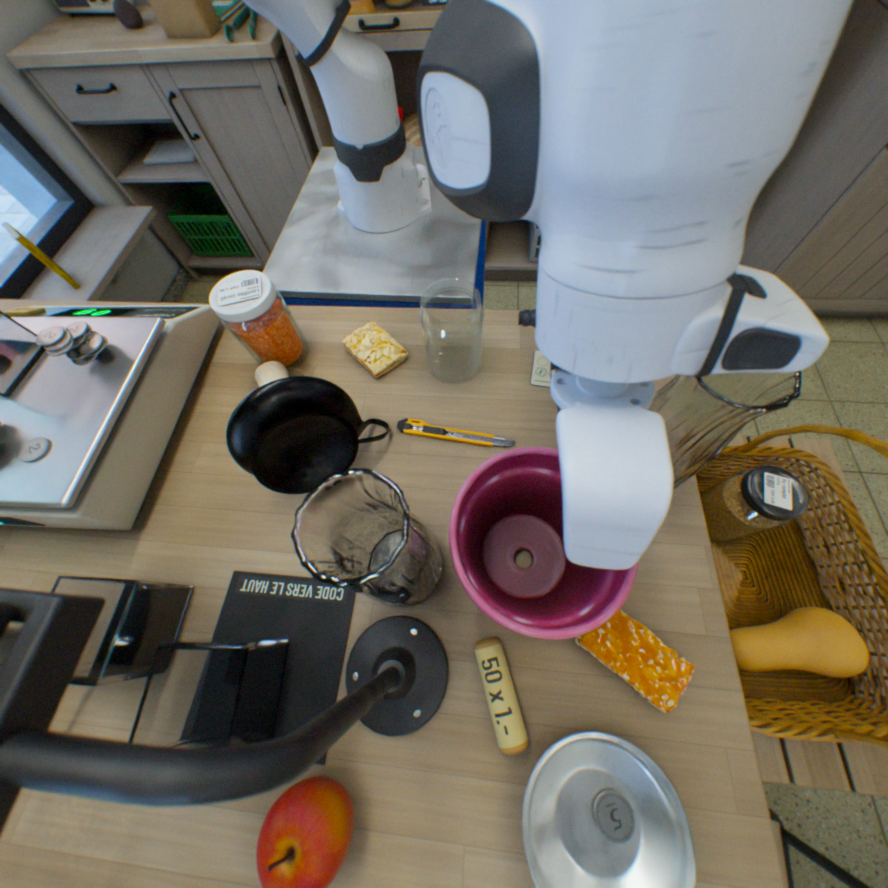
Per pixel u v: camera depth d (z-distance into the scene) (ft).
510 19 0.452
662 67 0.352
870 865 2.952
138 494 1.393
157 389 1.466
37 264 4.508
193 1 3.511
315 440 1.272
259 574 1.309
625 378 0.606
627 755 1.005
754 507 1.810
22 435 1.247
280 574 1.309
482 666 1.090
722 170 0.397
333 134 1.993
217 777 0.377
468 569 0.989
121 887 0.978
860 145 3.596
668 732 1.053
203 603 1.281
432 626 1.208
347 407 1.328
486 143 0.525
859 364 4.982
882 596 1.837
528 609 1.051
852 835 3.031
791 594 2.093
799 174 4.298
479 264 3.459
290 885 0.820
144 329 1.433
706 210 0.435
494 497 1.162
